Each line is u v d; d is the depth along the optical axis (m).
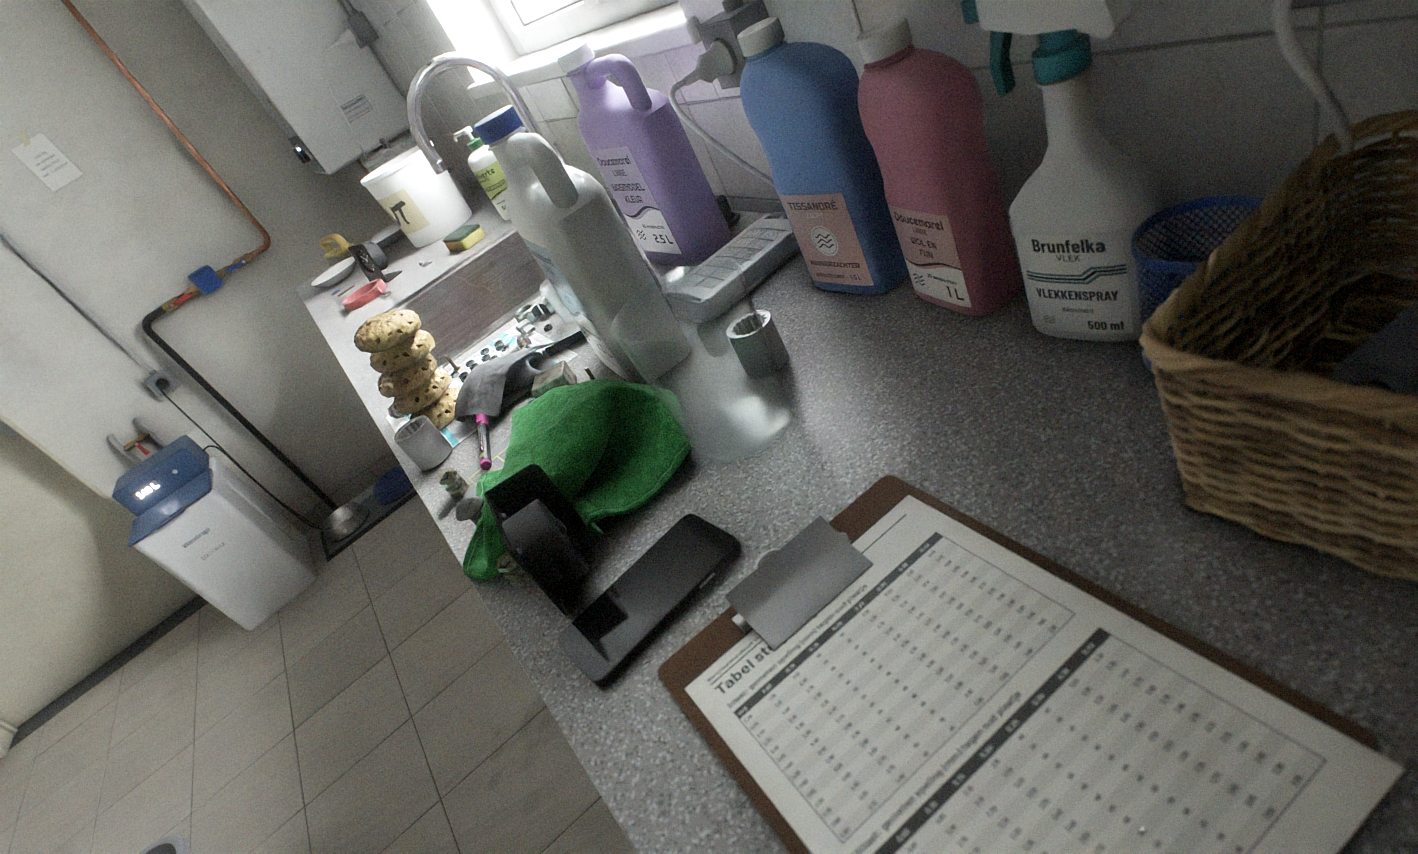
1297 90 0.496
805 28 0.806
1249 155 0.545
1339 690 0.335
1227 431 0.360
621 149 0.951
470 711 1.904
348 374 1.360
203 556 2.526
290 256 2.783
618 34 1.165
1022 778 0.360
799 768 0.412
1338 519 0.352
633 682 0.516
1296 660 0.352
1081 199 0.506
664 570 0.577
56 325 2.476
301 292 2.198
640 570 0.589
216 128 2.544
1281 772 0.318
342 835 1.767
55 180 2.359
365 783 1.867
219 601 2.599
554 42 1.571
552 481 0.660
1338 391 0.300
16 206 2.330
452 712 1.929
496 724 1.831
